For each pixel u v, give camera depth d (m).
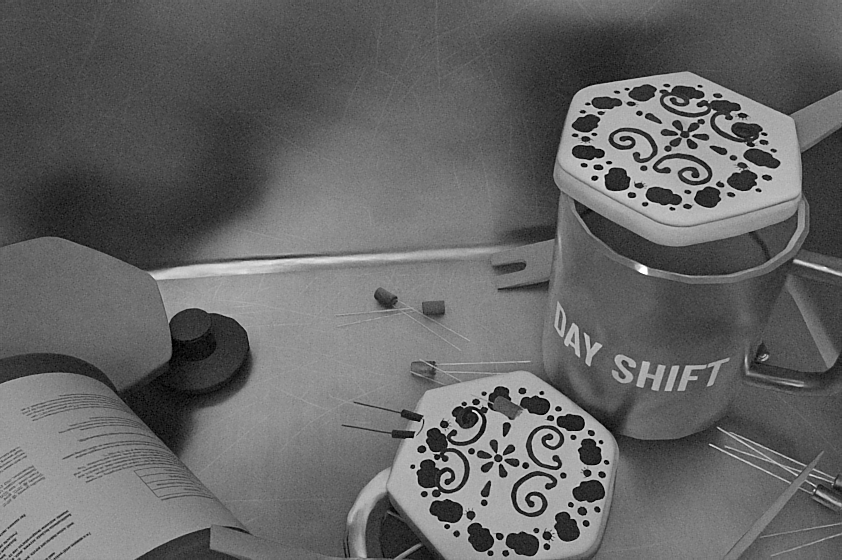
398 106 0.346
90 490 0.224
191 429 0.336
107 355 0.315
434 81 0.339
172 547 0.215
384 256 0.397
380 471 0.321
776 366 0.321
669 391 0.296
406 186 0.373
